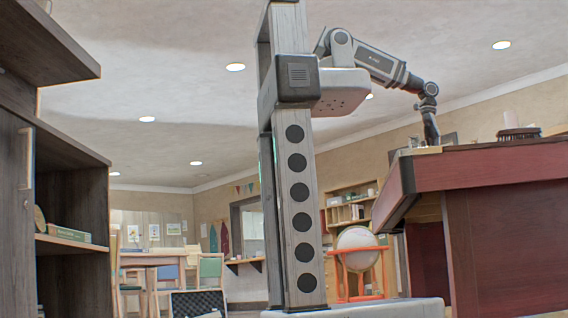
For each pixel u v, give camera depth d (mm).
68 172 2351
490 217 2197
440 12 4765
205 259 8183
